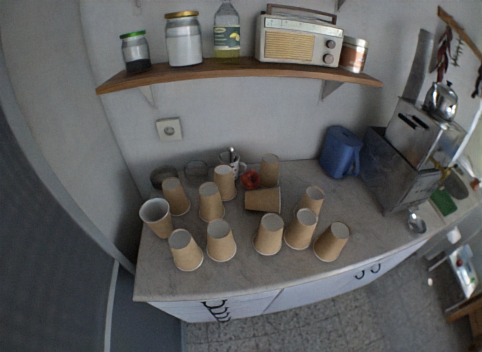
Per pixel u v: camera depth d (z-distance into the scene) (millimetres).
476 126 837
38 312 173
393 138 545
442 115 381
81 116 445
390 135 557
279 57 439
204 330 1030
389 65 576
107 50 445
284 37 402
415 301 1005
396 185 547
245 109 674
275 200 599
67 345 203
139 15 398
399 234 563
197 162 813
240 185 748
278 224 497
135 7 376
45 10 191
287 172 803
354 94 668
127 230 700
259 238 518
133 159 749
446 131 354
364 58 440
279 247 551
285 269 509
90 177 491
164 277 486
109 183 604
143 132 673
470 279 731
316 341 951
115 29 408
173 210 627
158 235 562
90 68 462
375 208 656
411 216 587
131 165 768
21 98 216
